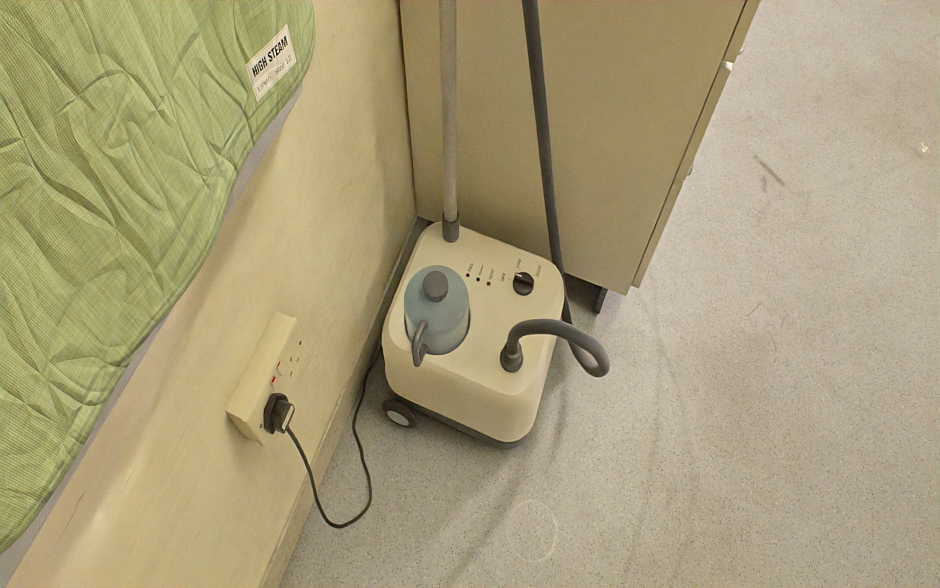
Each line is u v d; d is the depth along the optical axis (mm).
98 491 604
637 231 1184
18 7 301
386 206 1236
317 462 1200
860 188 1623
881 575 1183
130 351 459
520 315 1169
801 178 1637
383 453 1286
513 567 1185
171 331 653
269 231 802
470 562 1189
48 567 563
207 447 788
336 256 1047
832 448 1298
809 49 1871
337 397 1241
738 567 1188
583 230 1246
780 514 1235
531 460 1282
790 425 1321
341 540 1206
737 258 1518
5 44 301
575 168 1128
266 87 545
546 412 1330
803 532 1219
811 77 1815
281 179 798
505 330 1155
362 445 1294
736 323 1434
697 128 963
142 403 636
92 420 432
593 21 898
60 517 562
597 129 1041
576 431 1311
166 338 647
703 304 1457
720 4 807
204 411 759
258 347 848
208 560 871
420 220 1487
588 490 1254
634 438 1305
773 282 1486
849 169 1652
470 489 1253
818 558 1197
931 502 1248
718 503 1244
